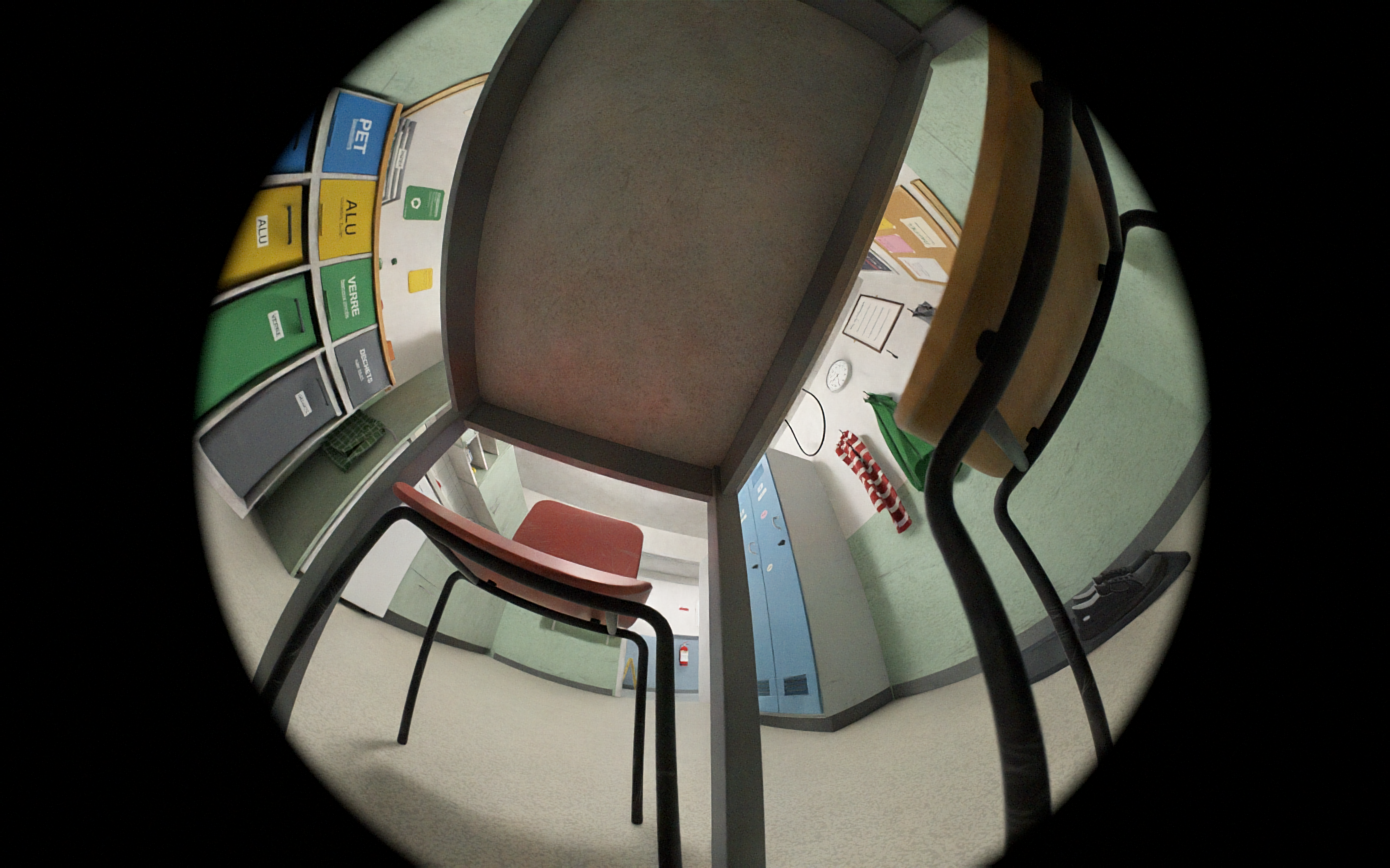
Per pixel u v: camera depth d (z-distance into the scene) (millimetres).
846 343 1795
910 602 727
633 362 368
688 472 465
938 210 315
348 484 279
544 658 1596
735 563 327
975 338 73
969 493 630
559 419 427
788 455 1906
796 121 125
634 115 124
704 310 322
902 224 540
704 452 474
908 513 949
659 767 86
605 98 94
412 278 549
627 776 210
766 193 211
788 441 2448
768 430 355
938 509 94
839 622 848
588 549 627
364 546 91
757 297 309
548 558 203
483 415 364
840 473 1592
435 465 1249
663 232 251
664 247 265
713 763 113
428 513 145
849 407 1651
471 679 472
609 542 682
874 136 106
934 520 94
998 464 137
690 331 341
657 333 342
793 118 122
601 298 304
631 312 321
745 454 381
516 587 313
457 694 266
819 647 731
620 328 335
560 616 341
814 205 213
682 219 240
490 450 1949
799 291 299
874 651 721
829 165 166
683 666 3169
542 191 182
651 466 443
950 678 329
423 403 781
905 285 1113
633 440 457
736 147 166
